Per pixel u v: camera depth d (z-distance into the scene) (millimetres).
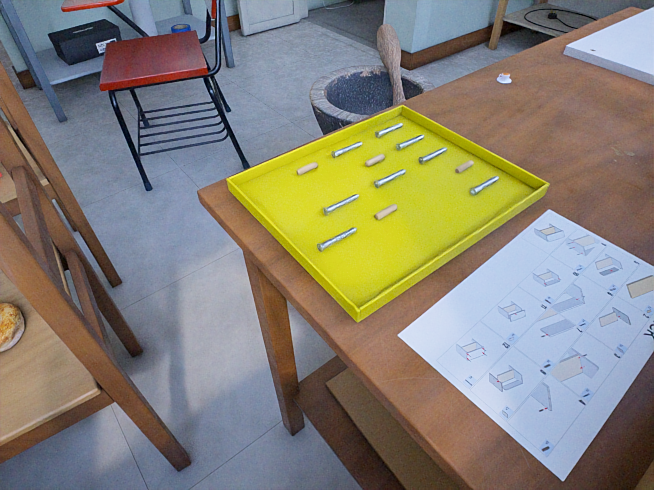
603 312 388
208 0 1512
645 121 633
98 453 1006
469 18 2592
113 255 1473
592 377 343
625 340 367
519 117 643
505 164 534
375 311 395
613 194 510
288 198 509
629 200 502
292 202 503
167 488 951
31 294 495
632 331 373
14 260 459
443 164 553
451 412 326
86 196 1710
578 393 334
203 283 1378
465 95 696
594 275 420
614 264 430
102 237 1538
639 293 403
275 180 534
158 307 1312
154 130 2067
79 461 992
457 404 331
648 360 353
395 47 1436
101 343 626
